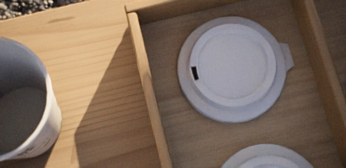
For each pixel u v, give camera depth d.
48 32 0.453
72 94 0.440
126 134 0.431
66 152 0.429
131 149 0.428
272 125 0.424
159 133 0.390
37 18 0.456
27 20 0.456
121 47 0.449
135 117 0.434
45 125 0.356
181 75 0.428
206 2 0.432
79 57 0.447
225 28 0.427
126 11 0.415
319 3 0.448
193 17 0.447
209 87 0.419
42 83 0.413
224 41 0.427
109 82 0.442
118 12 0.456
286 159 0.401
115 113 0.435
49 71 0.445
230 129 0.424
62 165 0.426
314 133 0.422
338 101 0.394
